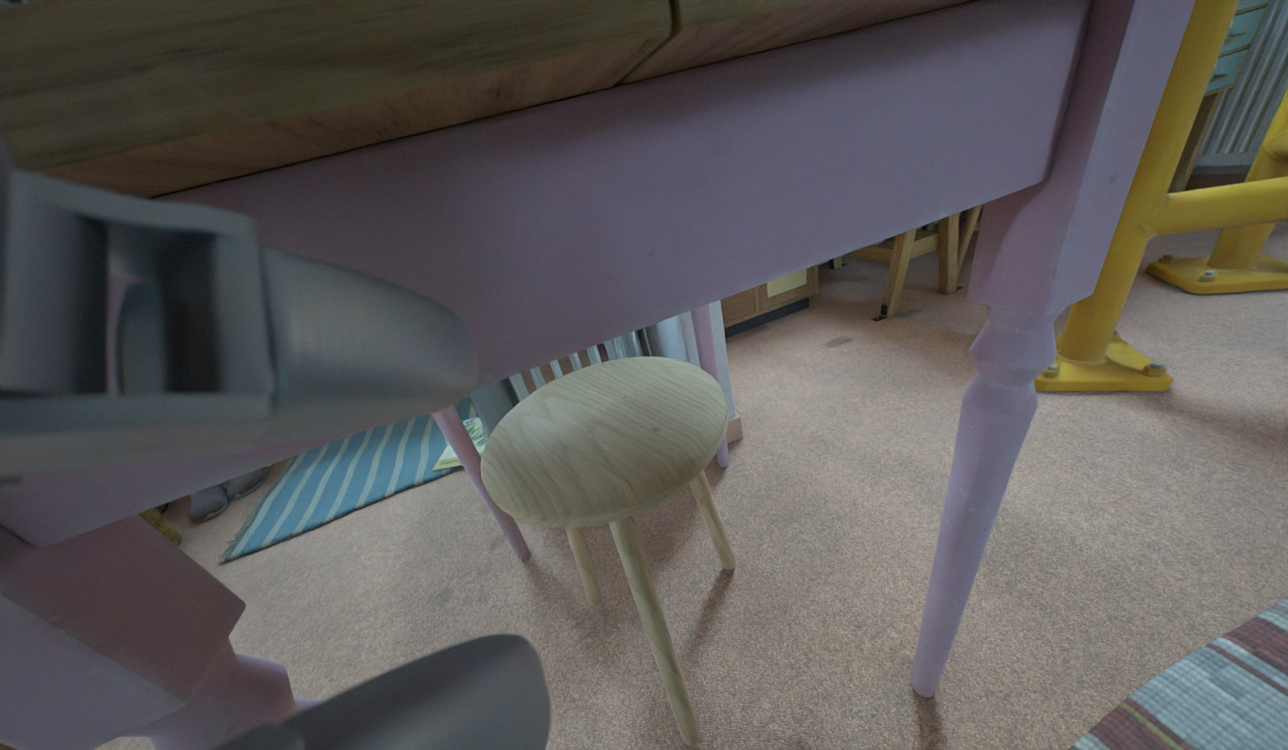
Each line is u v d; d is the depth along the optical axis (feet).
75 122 0.226
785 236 0.588
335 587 3.130
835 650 1.986
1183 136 2.371
